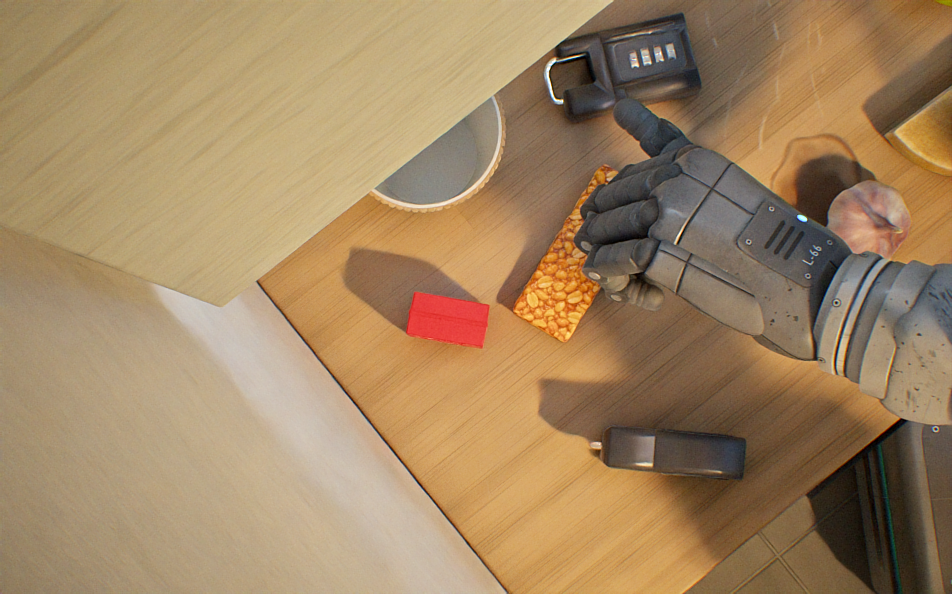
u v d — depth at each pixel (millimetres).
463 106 550
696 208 765
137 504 321
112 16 246
